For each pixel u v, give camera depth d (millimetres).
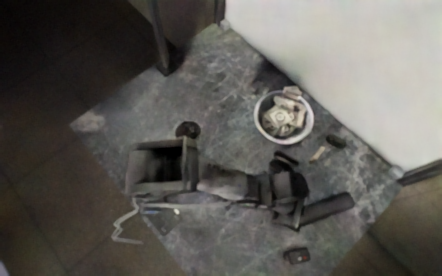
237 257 798
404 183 863
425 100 669
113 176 879
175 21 1771
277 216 765
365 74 753
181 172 495
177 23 1767
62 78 1935
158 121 951
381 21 628
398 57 651
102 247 1542
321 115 967
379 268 1521
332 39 762
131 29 2099
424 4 542
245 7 953
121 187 867
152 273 1498
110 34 2080
